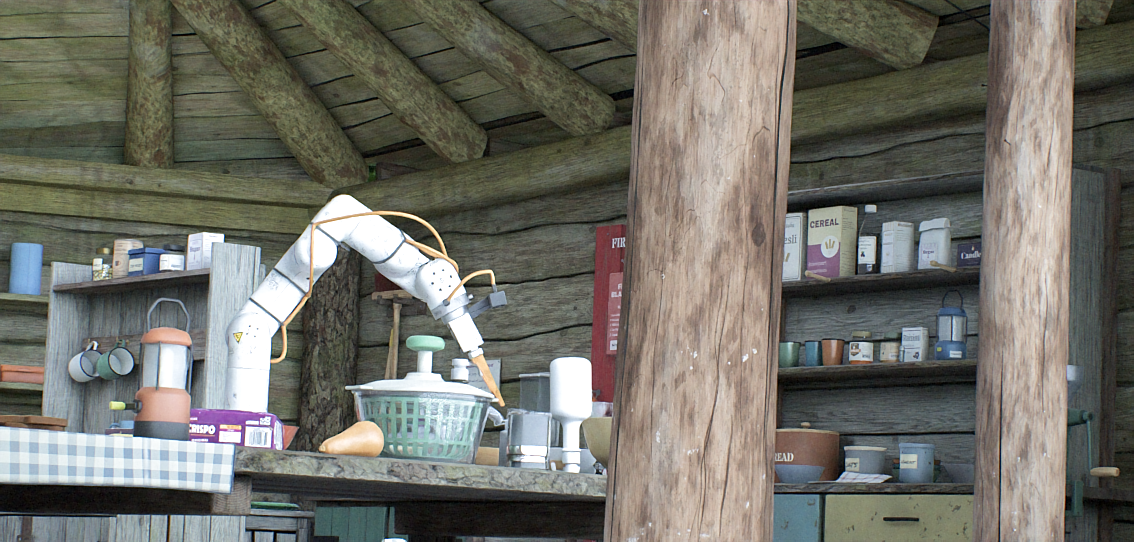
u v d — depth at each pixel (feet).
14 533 25.836
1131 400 26.524
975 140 28.429
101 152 36.065
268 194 35.775
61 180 34.965
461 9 31.355
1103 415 26.499
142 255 26.457
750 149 12.682
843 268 28.766
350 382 35.921
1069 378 25.602
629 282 12.825
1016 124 21.616
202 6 32.992
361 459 16.207
